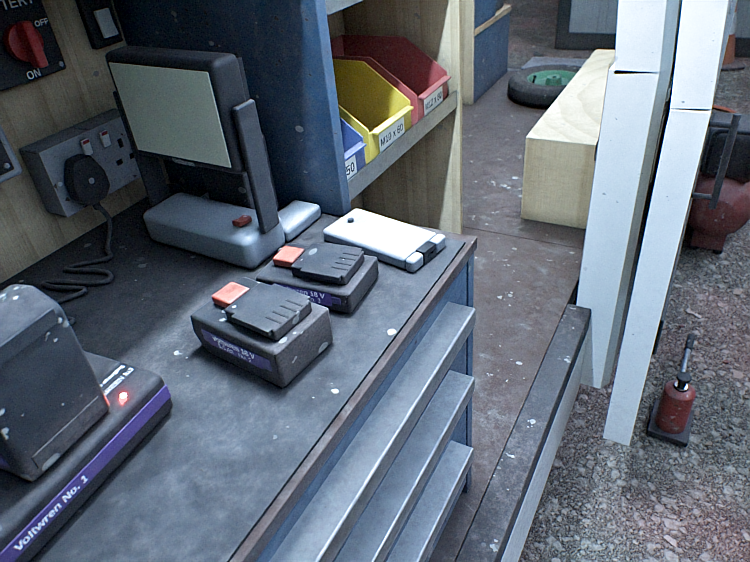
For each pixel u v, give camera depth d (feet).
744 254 7.968
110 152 2.531
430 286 2.103
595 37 16.028
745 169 7.356
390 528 1.902
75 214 2.594
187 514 1.429
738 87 13.060
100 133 2.449
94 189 2.422
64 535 1.411
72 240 2.608
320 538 1.504
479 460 3.436
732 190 7.391
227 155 2.072
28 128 2.333
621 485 5.290
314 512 1.566
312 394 1.720
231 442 1.599
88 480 1.447
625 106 3.561
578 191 5.208
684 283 7.573
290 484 1.485
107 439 1.484
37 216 2.443
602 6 15.547
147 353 1.934
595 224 4.072
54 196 2.375
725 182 7.446
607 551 4.812
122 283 2.291
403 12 3.837
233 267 2.317
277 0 2.142
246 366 1.796
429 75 3.891
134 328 2.050
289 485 1.483
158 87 2.064
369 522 1.925
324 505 1.581
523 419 3.646
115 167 2.569
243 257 2.243
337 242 2.364
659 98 3.489
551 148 5.112
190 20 2.385
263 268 2.292
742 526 4.887
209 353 1.908
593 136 5.050
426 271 2.181
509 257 5.116
